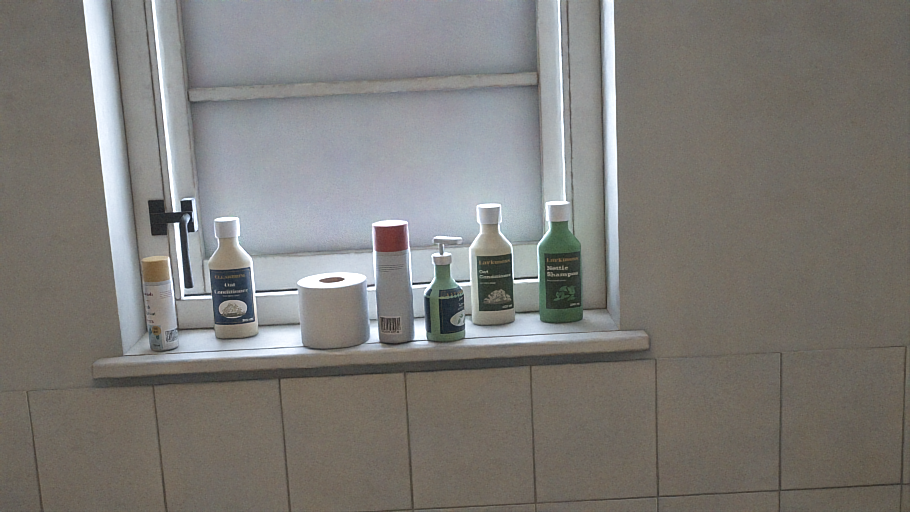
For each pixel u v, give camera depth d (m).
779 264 1.734
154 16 1.787
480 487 1.794
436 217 1.902
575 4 1.786
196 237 1.874
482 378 1.758
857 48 1.669
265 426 1.768
